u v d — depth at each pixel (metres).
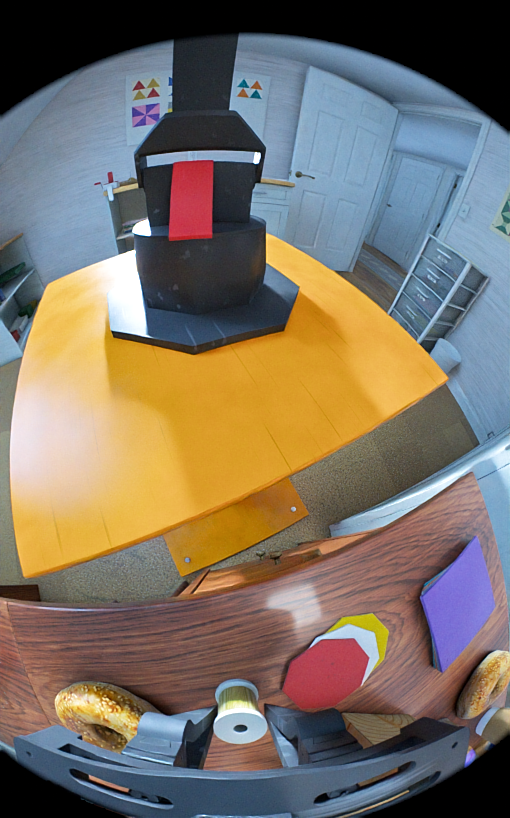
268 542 0.825
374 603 0.133
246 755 0.061
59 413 0.143
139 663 0.101
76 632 0.103
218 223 0.146
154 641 0.112
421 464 1.029
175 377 0.165
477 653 0.088
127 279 0.223
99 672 0.090
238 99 0.454
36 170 0.458
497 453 0.199
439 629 0.105
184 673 0.102
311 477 0.961
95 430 0.140
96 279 0.244
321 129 0.663
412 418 1.166
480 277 0.785
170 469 0.133
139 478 0.128
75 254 1.272
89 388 0.155
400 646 0.112
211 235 0.129
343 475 0.974
